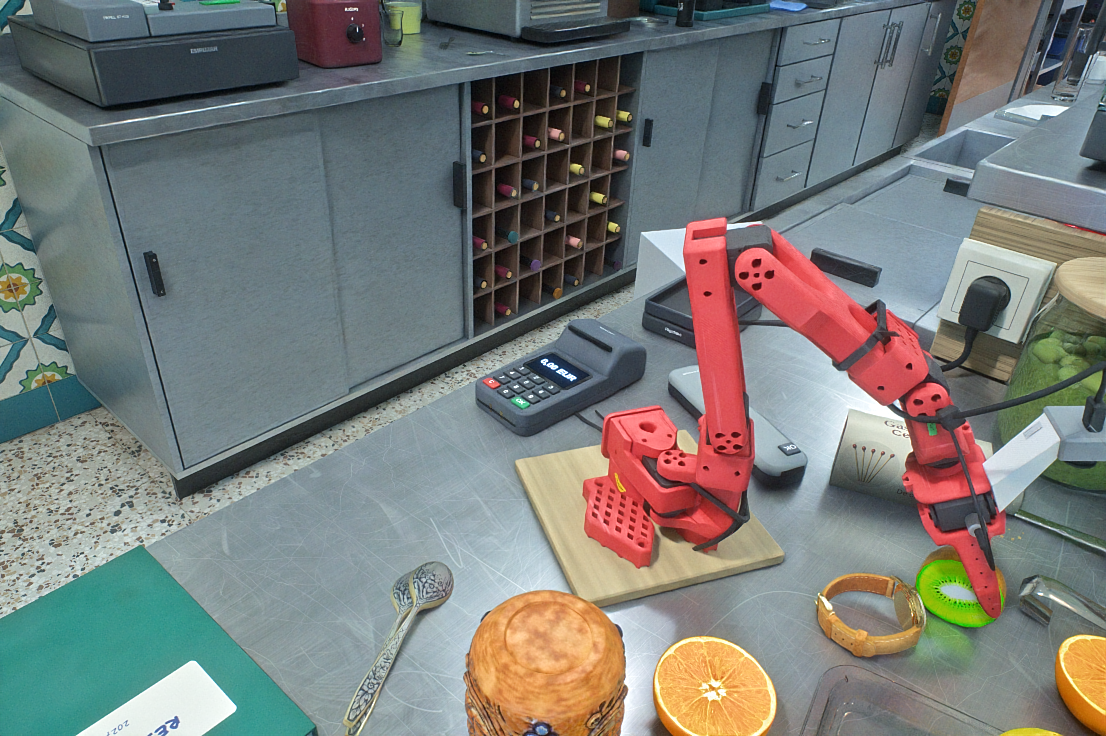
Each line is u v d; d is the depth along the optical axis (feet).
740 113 9.963
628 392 2.566
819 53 10.635
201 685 1.532
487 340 8.167
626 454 1.919
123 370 5.748
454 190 6.818
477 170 6.942
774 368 2.734
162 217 5.004
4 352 6.366
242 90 5.280
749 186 10.837
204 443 5.891
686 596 1.836
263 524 1.980
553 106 7.349
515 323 8.111
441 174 6.666
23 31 5.122
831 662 1.695
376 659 1.639
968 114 15.274
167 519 5.946
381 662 1.620
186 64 4.868
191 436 5.785
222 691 1.522
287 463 6.565
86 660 1.569
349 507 2.046
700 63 8.779
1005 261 2.513
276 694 1.522
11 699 1.489
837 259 3.278
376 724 1.527
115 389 6.109
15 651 1.580
